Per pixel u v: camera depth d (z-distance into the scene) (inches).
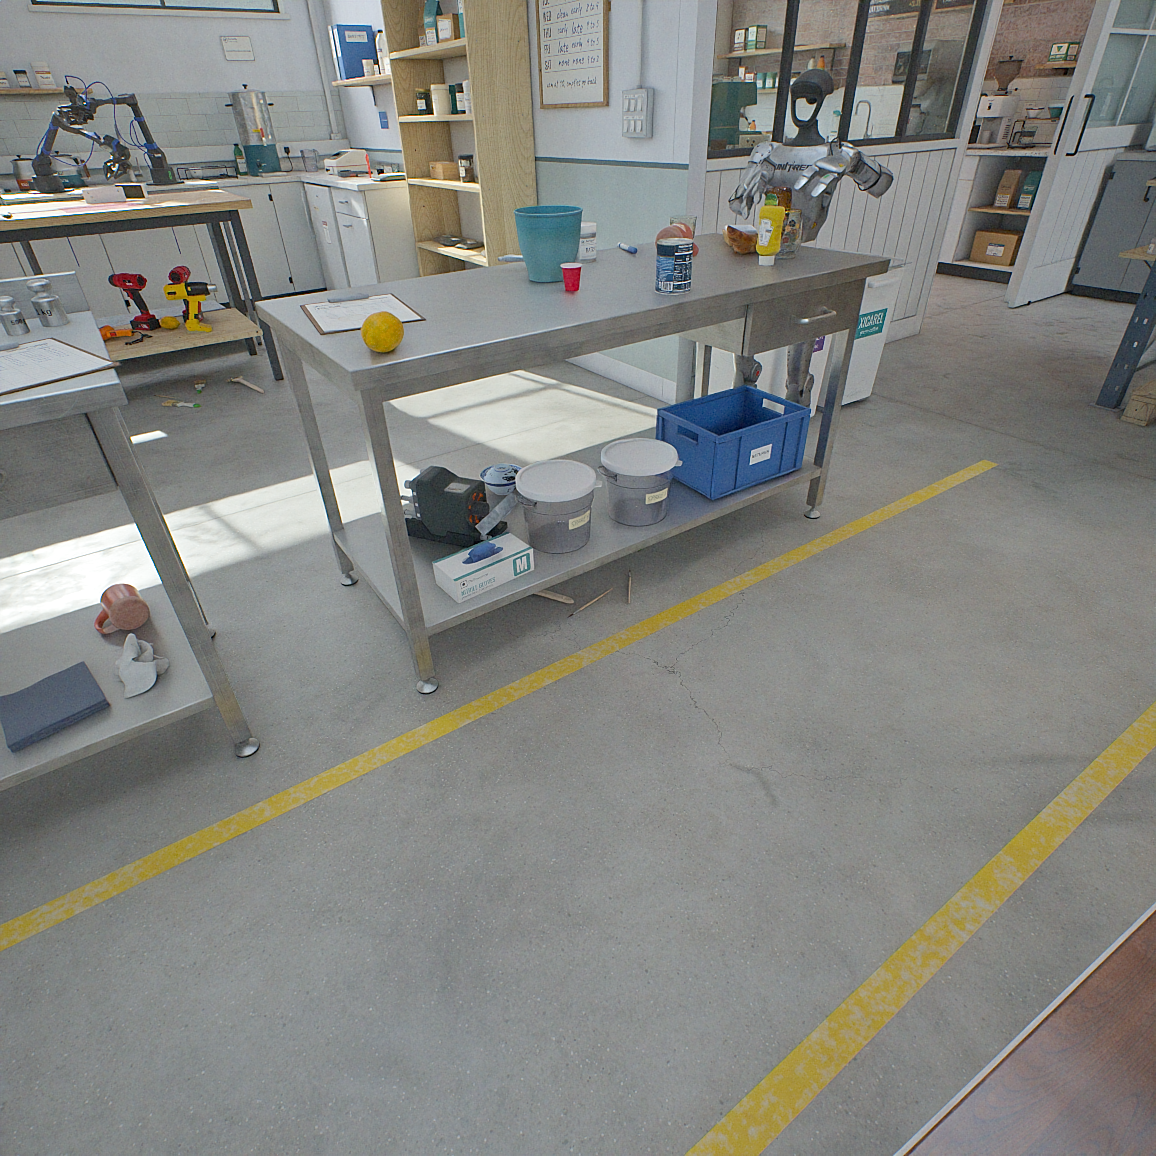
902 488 103.08
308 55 208.62
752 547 90.60
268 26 200.27
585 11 117.93
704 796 58.13
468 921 49.73
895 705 66.20
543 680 70.56
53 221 119.89
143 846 55.72
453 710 67.41
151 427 133.22
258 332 148.36
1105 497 98.94
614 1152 38.46
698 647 74.17
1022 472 106.27
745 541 91.90
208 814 58.11
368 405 52.42
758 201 79.71
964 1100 16.62
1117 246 185.37
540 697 68.55
